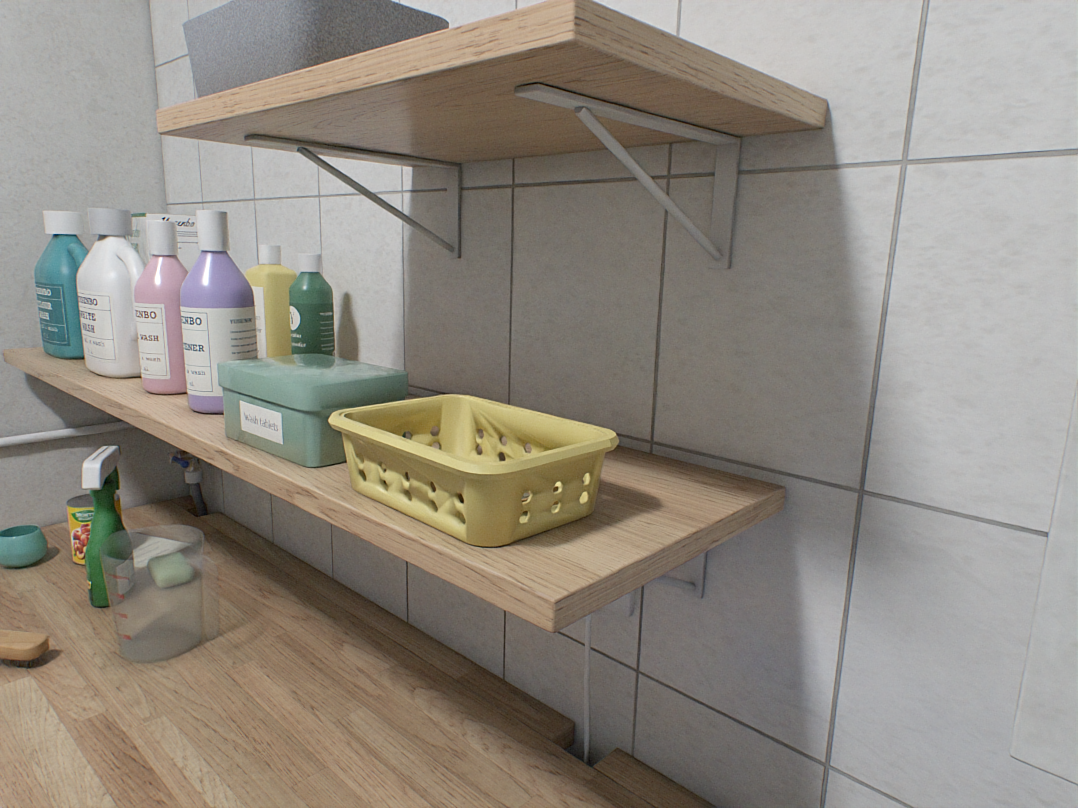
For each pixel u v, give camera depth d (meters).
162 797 0.709
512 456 0.610
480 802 0.712
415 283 0.930
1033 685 0.188
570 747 0.851
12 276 1.270
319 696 0.872
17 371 1.298
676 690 0.732
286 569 1.208
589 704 0.793
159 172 1.412
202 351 0.799
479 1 0.787
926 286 0.526
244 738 0.795
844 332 0.570
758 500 0.583
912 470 0.549
